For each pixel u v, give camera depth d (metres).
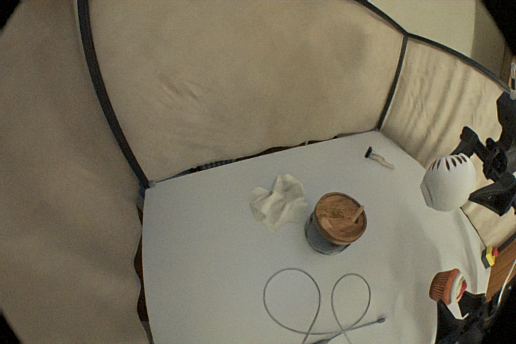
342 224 0.279
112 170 0.326
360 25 0.343
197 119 0.437
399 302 0.197
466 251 0.196
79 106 0.199
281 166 0.541
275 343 0.192
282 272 0.300
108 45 0.199
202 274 0.296
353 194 0.445
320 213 0.300
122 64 0.244
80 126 0.199
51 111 0.113
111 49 0.208
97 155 0.256
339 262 0.304
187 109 0.403
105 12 0.142
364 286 0.252
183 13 0.234
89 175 0.208
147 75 0.293
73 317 0.067
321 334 0.188
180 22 0.247
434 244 0.271
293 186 0.430
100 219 0.222
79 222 0.168
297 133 0.592
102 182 0.248
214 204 0.431
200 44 0.302
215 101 0.417
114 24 0.174
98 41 0.179
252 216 0.405
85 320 0.083
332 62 0.435
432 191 0.119
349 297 0.241
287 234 0.366
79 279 0.116
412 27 0.585
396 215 0.374
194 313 0.233
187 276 0.290
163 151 0.440
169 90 0.346
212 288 0.275
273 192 0.389
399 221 0.357
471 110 0.219
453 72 0.240
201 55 0.322
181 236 0.359
